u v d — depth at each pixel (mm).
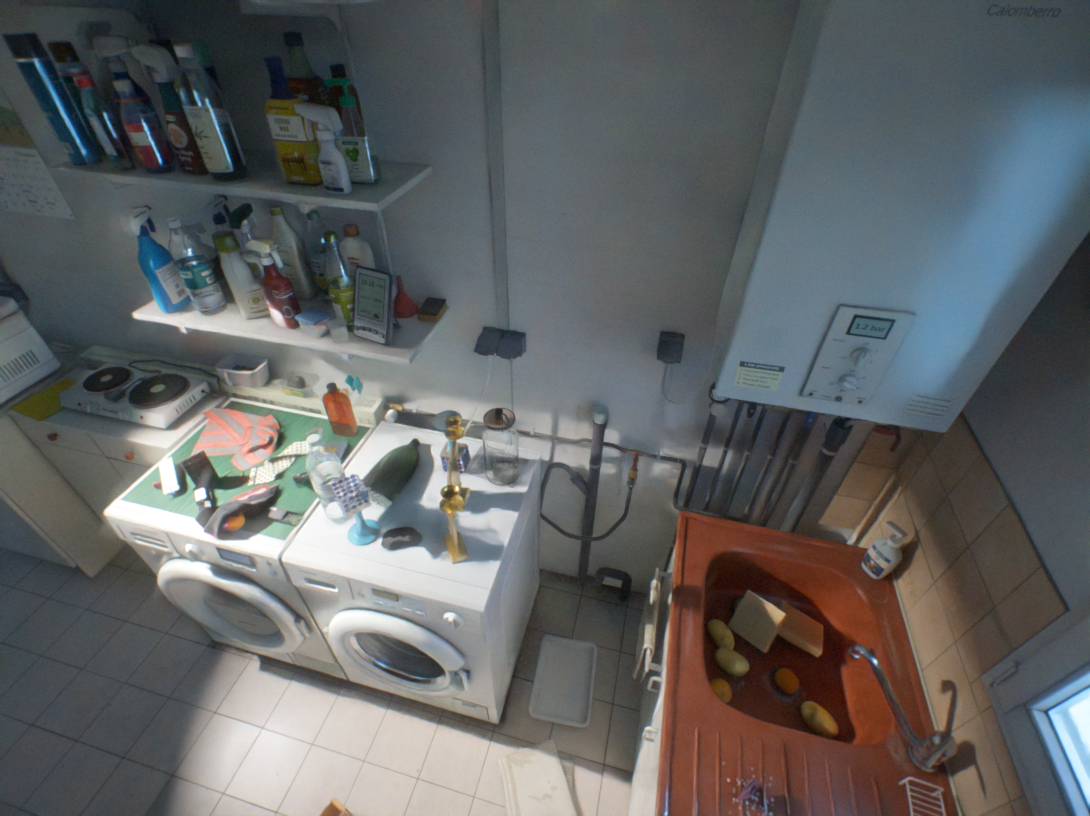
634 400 1636
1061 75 672
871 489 1613
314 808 1707
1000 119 715
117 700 1947
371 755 1822
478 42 1125
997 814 952
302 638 1738
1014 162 740
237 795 1731
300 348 1867
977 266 836
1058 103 690
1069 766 844
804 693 1378
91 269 1881
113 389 1886
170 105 1136
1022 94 693
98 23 1249
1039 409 1035
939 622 1213
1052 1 633
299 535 1500
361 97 1260
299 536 1498
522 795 1715
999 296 855
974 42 673
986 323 887
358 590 1441
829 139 778
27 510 2027
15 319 1887
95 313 2033
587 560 2153
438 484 1654
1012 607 1003
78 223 1754
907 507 1437
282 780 1764
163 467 1654
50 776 1764
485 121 1223
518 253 1417
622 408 1669
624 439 1751
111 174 1224
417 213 1417
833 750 1122
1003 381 1153
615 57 1080
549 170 1257
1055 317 1036
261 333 1445
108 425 1840
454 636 1485
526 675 2033
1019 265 820
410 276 1553
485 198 1342
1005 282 840
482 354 1535
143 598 2258
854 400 1034
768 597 1575
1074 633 848
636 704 1958
